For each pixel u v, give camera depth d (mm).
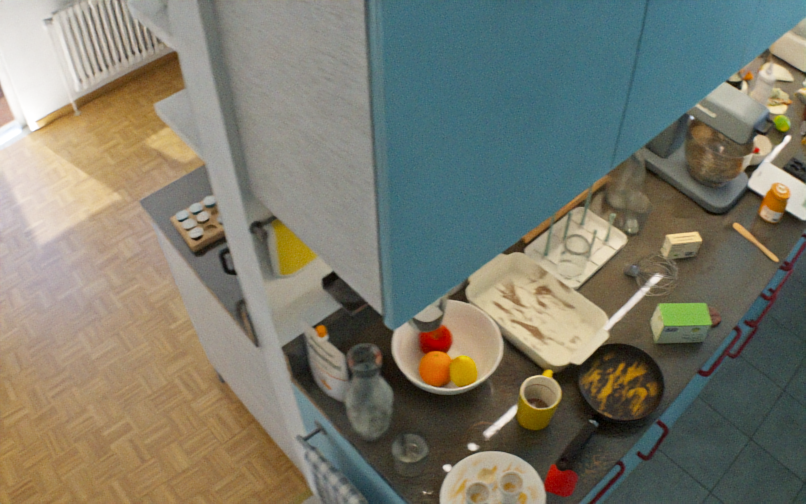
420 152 725
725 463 2187
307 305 1376
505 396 1416
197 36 873
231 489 2203
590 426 1304
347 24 613
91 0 3370
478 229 916
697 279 1615
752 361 2480
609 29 853
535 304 1572
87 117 3729
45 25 3208
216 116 973
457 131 749
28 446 2284
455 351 1484
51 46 3448
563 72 834
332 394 1404
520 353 1489
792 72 2309
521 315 1552
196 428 2367
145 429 2359
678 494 2125
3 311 2740
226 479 2229
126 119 3686
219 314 1766
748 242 1696
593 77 897
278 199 1000
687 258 1664
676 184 1827
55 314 2730
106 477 2216
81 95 3783
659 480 2169
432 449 1336
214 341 2090
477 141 789
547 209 1035
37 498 2137
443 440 1350
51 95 3630
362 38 606
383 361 1390
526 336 1511
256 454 2298
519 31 719
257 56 803
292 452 2052
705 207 1773
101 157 3458
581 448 1265
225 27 834
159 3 1054
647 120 1126
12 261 2950
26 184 3337
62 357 2575
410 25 600
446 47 653
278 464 2272
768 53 2400
